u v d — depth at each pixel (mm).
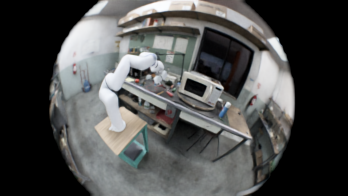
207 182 692
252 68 718
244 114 2069
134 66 429
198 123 790
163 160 1013
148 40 1269
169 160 1032
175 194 524
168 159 1044
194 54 1092
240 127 682
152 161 957
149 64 475
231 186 460
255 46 482
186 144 1350
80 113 1014
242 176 560
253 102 1614
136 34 1292
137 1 627
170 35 1075
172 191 570
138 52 1443
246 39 532
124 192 349
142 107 1252
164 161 1001
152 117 1128
